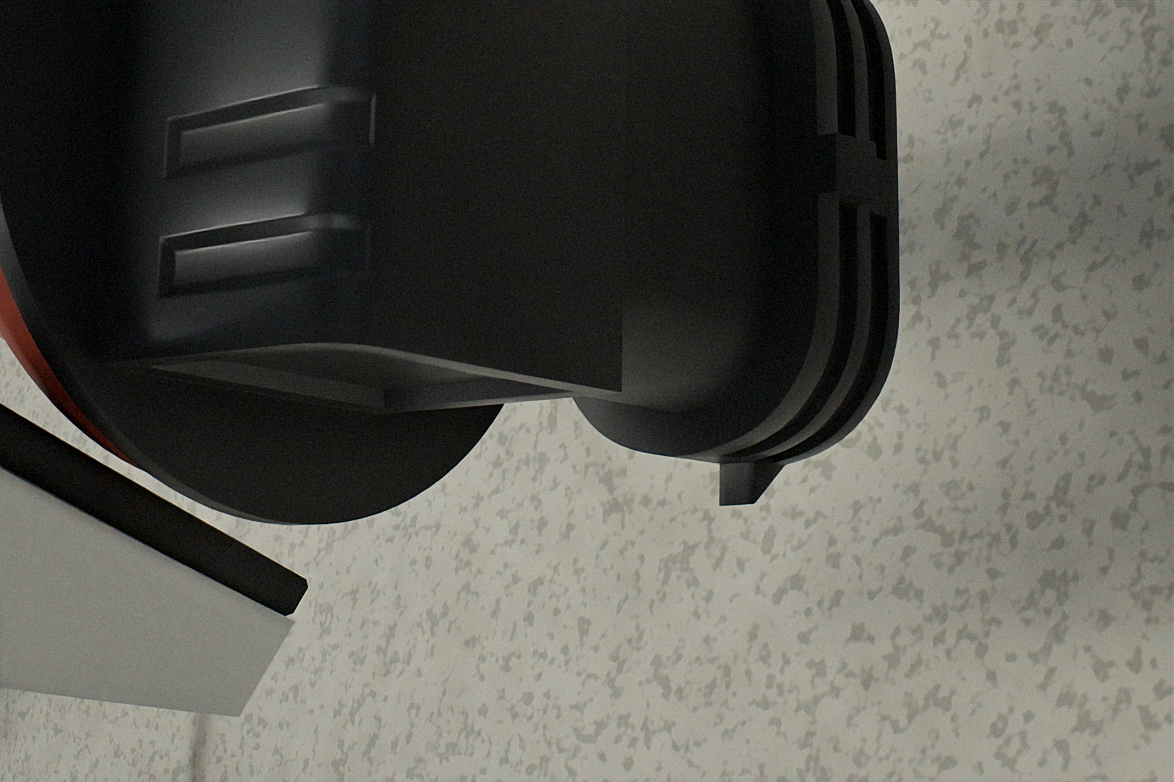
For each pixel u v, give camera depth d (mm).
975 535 114
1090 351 112
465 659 146
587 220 82
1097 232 115
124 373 79
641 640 133
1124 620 104
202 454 81
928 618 115
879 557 119
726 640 127
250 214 75
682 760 126
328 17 75
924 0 133
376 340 72
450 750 144
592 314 81
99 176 80
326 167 73
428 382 85
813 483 126
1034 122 122
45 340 77
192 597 89
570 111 82
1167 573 103
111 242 80
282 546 170
